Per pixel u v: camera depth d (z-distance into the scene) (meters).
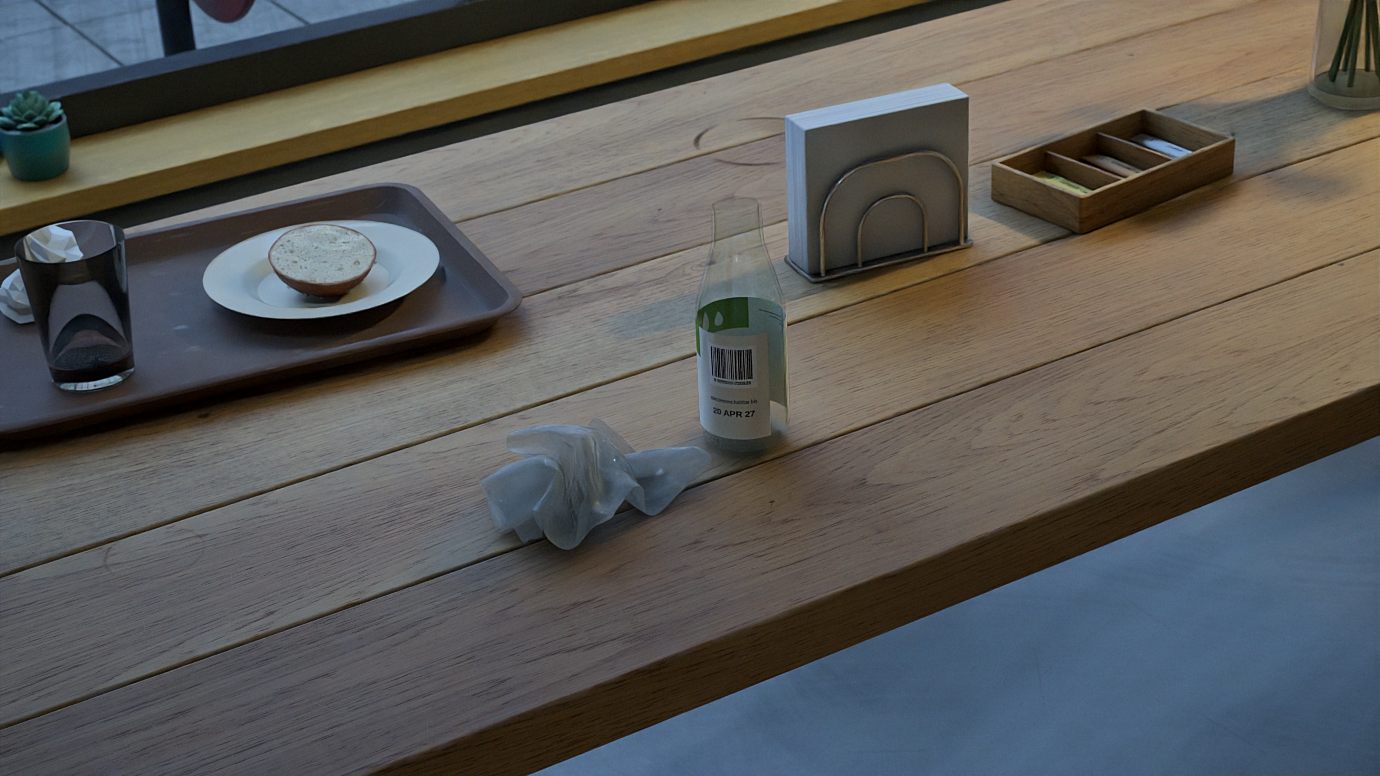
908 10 3.391
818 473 1.604
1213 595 2.816
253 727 1.370
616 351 1.786
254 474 1.641
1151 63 2.293
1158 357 1.734
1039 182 1.955
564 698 1.382
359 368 1.780
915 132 1.868
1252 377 1.699
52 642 1.462
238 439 1.688
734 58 3.260
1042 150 2.027
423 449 1.662
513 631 1.447
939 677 2.691
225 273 1.900
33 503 1.619
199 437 1.694
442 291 1.890
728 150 2.142
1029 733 2.588
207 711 1.387
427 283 1.905
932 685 2.678
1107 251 1.906
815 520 1.549
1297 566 2.865
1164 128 2.079
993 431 1.646
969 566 1.523
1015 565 1.546
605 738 1.410
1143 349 1.747
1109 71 2.279
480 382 1.750
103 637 1.464
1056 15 2.433
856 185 1.866
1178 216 1.962
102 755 1.352
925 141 1.876
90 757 1.351
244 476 1.639
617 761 2.578
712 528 1.546
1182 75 2.259
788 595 1.469
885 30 3.383
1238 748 2.546
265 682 1.411
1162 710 2.614
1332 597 2.800
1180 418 1.650
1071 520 1.559
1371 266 1.857
